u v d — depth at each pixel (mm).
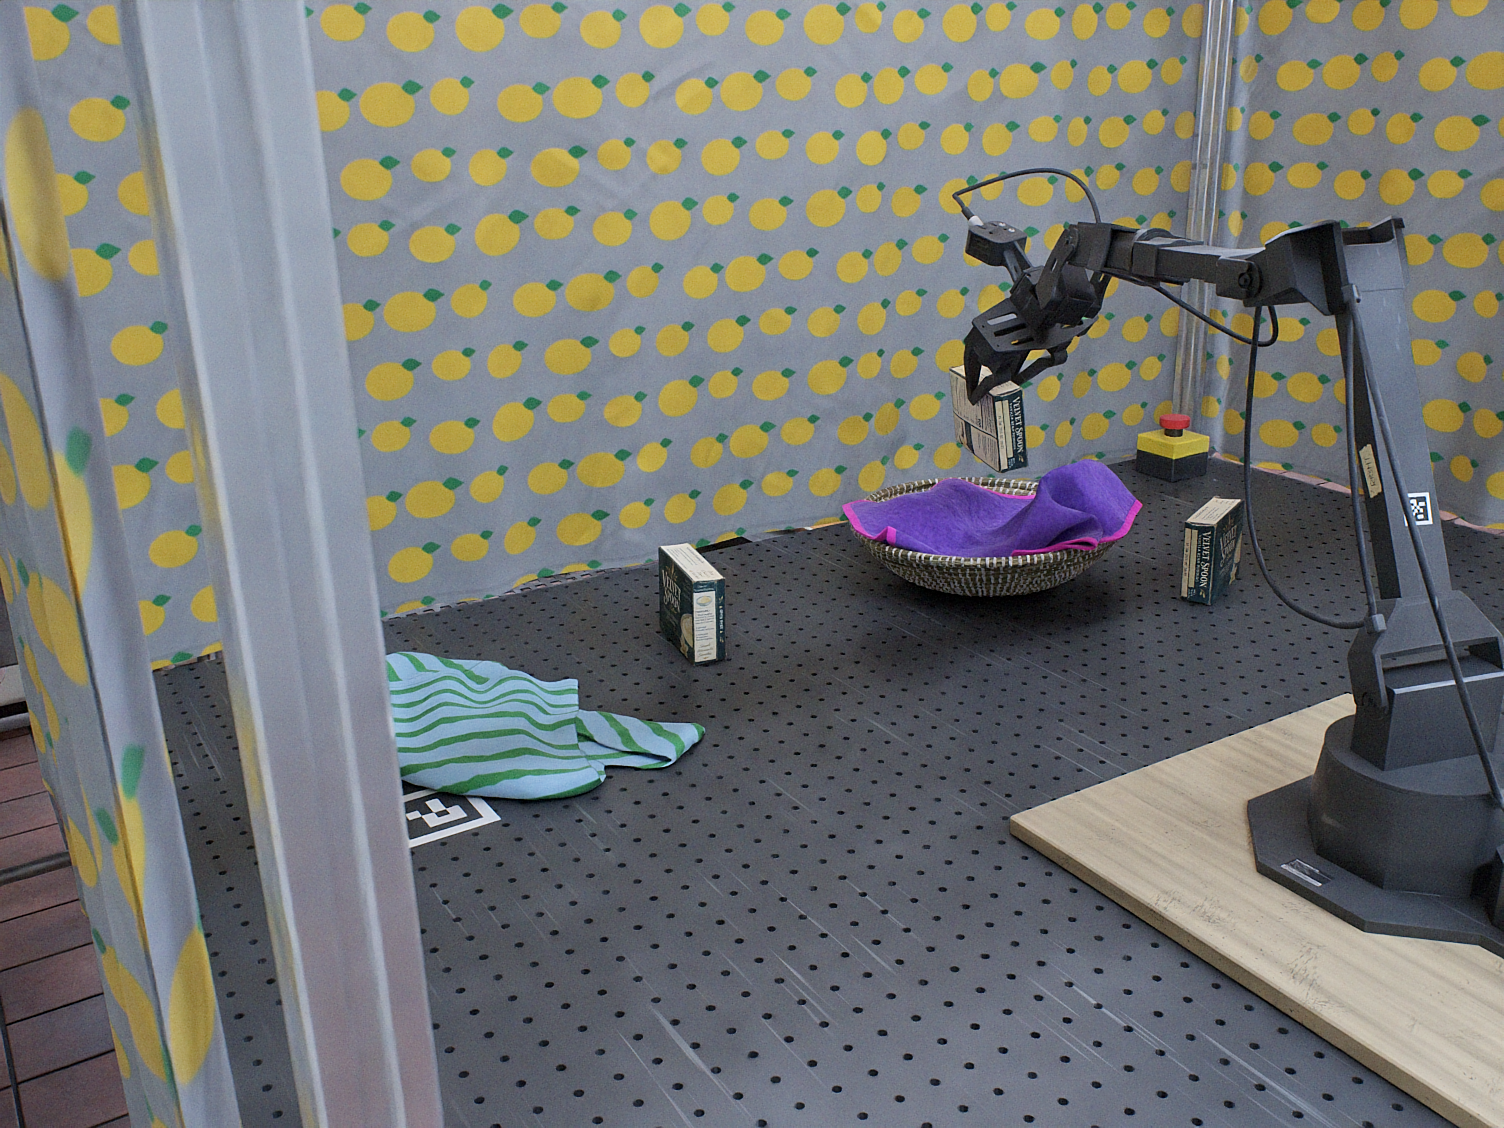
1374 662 899
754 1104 773
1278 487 1841
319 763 316
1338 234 925
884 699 1260
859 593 1513
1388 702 899
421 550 1489
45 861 2006
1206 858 969
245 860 1028
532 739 1153
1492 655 929
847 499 1747
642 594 1527
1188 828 1007
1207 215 1884
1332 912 902
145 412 1305
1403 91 1648
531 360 1504
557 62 1413
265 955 916
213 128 261
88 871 687
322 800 319
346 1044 333
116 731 309
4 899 2475
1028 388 1860
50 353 283
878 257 1677
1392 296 930
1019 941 909
